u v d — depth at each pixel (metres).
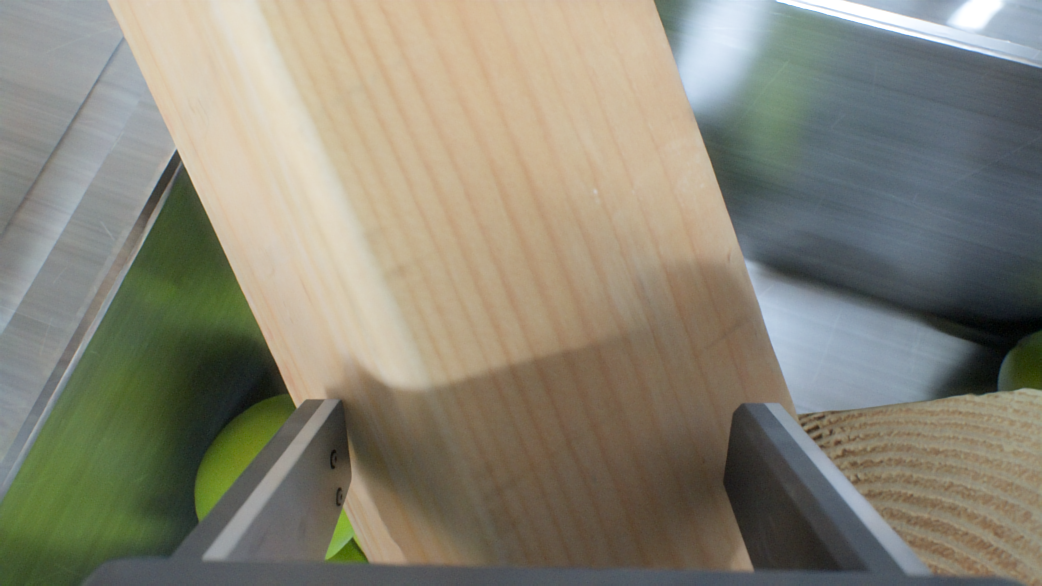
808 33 0.213
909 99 0.223
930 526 0.180
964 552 0.171
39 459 0.173
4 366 0.173
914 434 0.192
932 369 0.338
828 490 0.093
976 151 0.233
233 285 0.235
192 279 0.212
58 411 0.175
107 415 0.193
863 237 0.302
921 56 0.206
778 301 0.351
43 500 0.179
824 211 0.295
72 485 0.187
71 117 0.198
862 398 0.335
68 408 0.178
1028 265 0.280
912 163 0.249
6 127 0.197
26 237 0.182
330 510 0.120
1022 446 0.166
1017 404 0.170
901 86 0.219
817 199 0.289
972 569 0.168
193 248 0.208
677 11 0.223
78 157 0.189
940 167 0.246
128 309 0.188
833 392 0.336
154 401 0.211
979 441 0.176
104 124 0.193
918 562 0.077
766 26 0.216
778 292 0.353
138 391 0.203
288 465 0.101
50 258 0.182
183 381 0.223
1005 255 0.279
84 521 0.197
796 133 0.256
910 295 0.333
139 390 0.203
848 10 0.202
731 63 0.235
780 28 0.215
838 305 0.350
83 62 0.204
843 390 0.336
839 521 0.086
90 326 0.178
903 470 0.192
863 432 0.207
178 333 0.213
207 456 0.234
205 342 0.228
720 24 0.222
